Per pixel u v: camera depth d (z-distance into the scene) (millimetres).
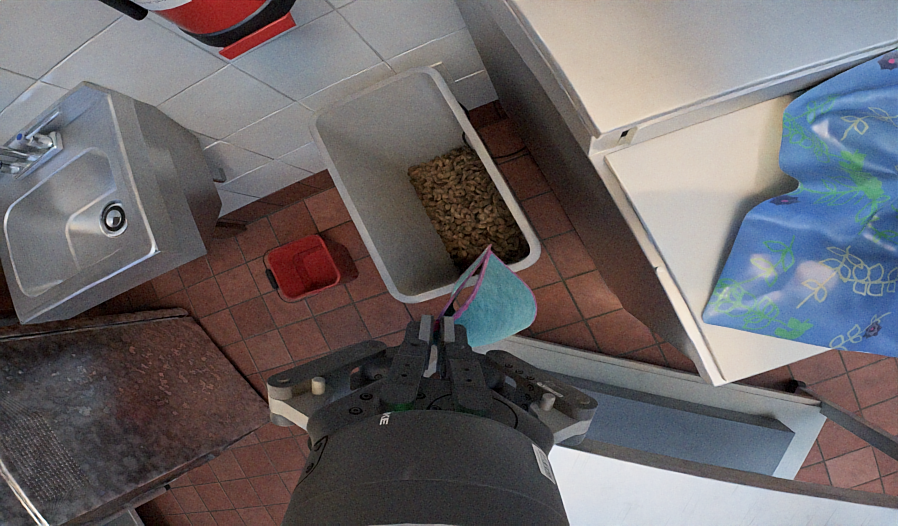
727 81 297
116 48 529
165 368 1288
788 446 870
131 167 594
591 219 678
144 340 1309
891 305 334
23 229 709
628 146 405
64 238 782
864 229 341
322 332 1489
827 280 332
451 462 98
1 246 678
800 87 327
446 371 193
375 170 1034
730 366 376
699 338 394
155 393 1184
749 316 360
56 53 486
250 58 674
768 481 449
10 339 955
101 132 606
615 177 406
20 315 665
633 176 393
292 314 1514
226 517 1628
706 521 440
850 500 405
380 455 101
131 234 589
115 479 885
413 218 1113
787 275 341
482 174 1207
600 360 1079
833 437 1112
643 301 586
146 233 579
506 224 1190
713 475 450
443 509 83
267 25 420
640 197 393
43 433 836
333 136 898
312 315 1497
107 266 603
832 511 404
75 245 785
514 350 1117
